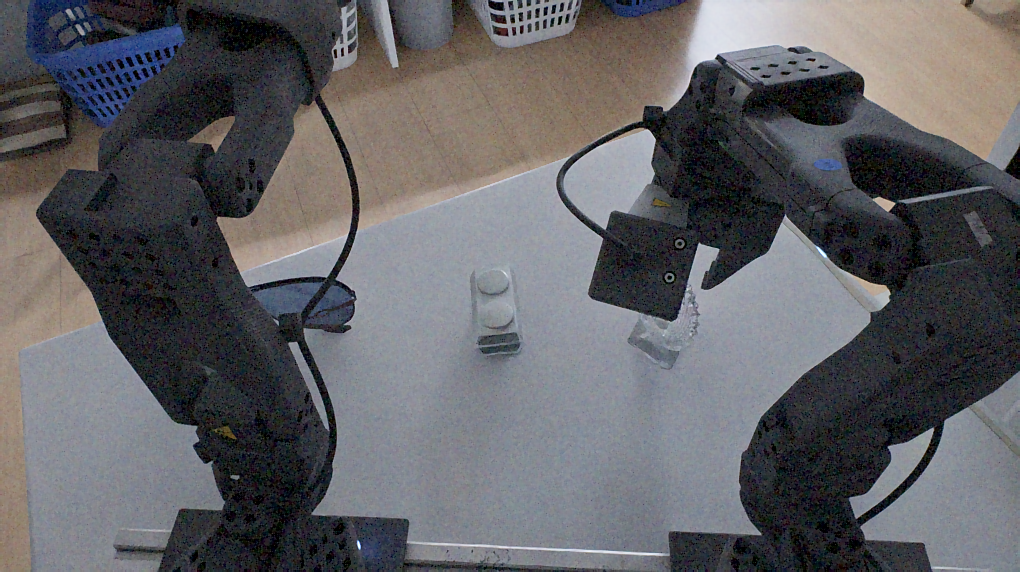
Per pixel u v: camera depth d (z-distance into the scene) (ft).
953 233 0.735
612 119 6.738
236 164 0.871
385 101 7.069
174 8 7.357
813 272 1.909
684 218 1.171
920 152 0.858
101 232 0.798
